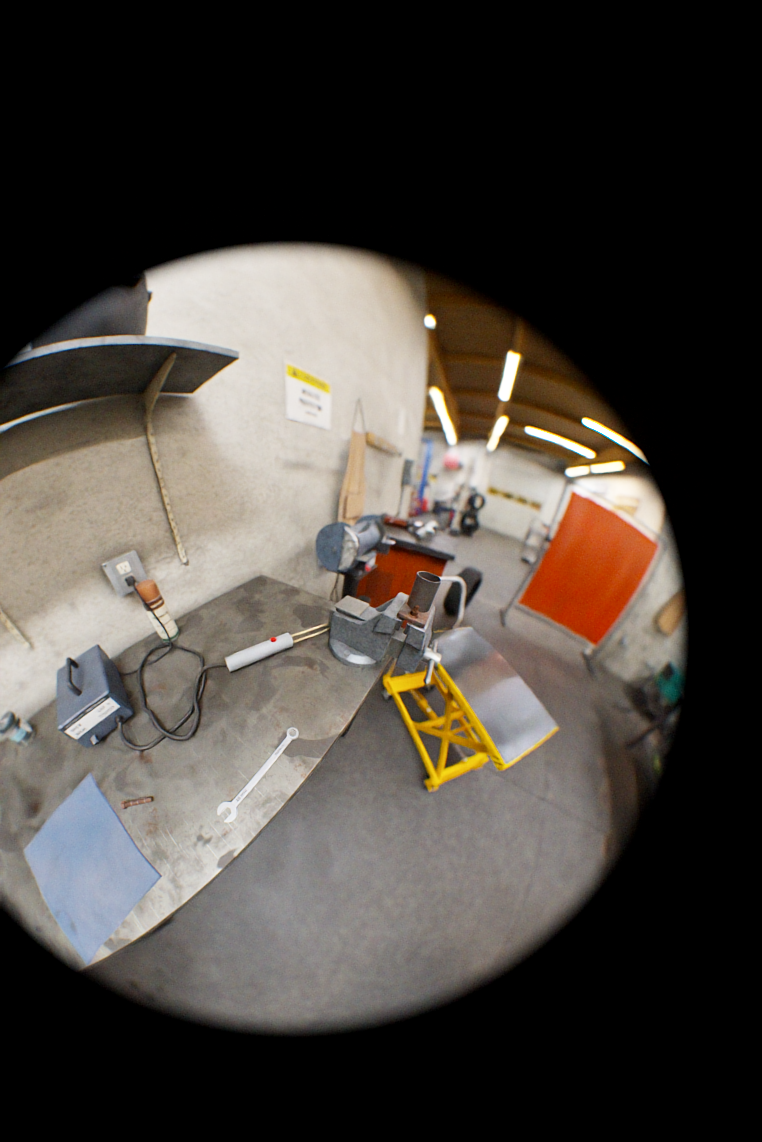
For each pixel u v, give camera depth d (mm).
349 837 782
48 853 151
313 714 423
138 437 350
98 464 317
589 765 631
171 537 575
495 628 1921
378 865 663
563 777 679
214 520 662
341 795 945
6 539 220
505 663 771
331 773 1039
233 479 631
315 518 1082
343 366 617
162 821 259
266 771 335
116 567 454
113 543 447
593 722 844
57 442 213
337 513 1221
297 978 271
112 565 443
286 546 1015
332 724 404
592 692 1054
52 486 259
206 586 768
